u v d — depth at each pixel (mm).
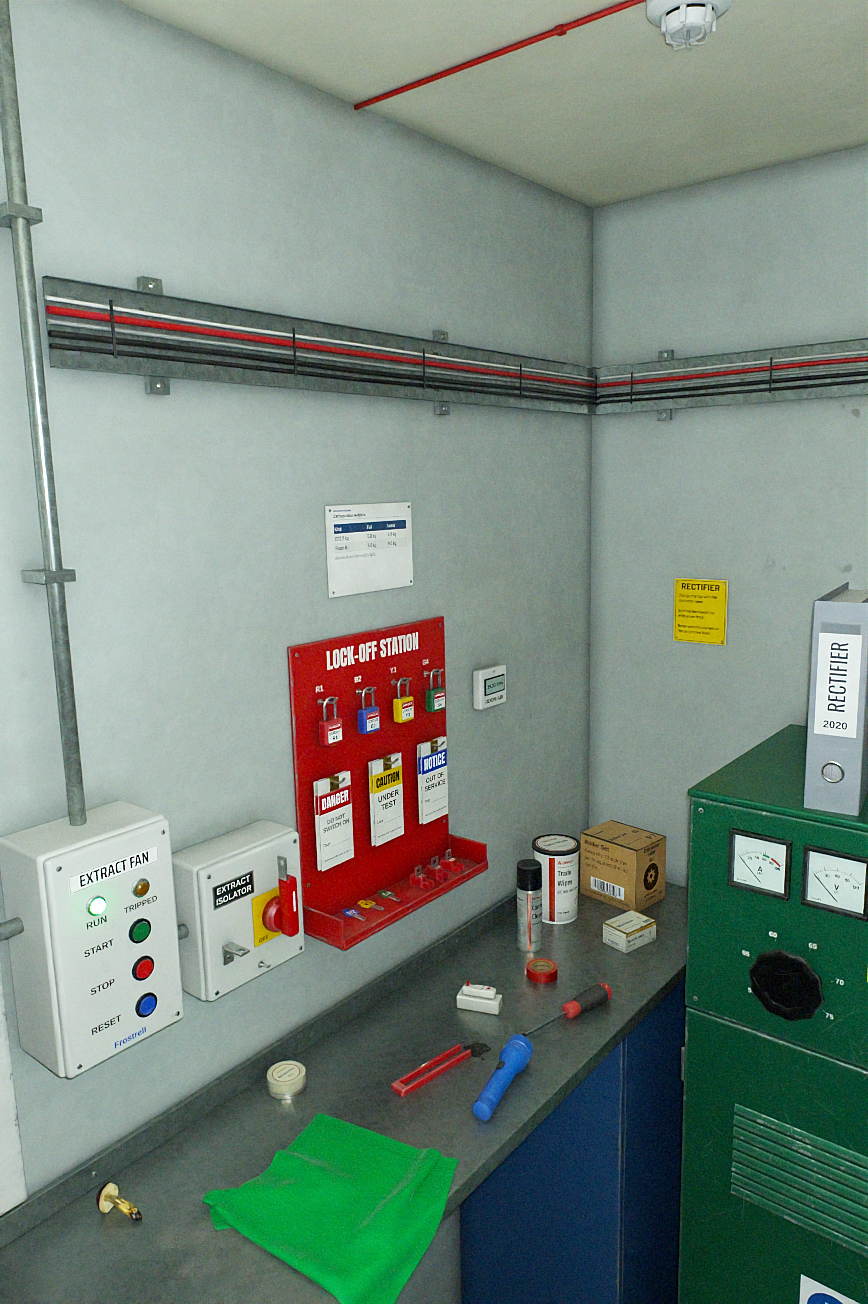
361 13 1158
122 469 1182
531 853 2060
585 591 2137
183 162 1209
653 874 2016
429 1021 1605
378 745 1612
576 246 1967
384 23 1185
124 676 1213
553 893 1933
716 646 1982
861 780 1363
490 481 1806
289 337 1360
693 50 1279
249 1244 1140
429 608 1696
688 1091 1594
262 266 1325
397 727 1648
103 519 1168
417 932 1761
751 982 1458
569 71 1336
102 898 1083
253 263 1312
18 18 1029
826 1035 1423
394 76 1338
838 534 1790
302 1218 1172
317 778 1502
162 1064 1321
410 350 1569
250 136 1287
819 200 1721
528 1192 1827
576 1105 1717
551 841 1971
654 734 2108
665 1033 1781
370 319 1506
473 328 1719
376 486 1554
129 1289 1079
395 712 1609
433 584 1698
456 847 1790
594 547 2132
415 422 1616
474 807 1869
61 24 1067
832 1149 1440
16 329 1060
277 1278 1089
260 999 1458
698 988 1551
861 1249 1436
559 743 2110
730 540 1927
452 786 1804
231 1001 1412
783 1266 1530
